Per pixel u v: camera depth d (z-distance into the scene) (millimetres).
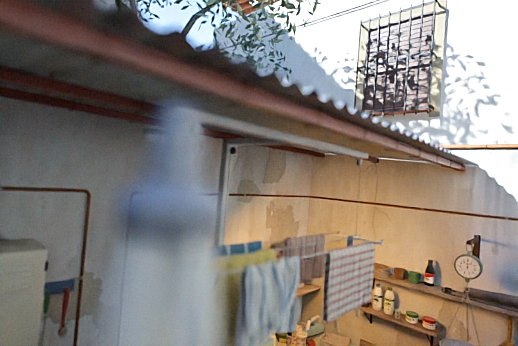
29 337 1353
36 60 868
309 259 1655
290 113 861
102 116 1793
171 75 601
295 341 2489
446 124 3475
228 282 1101
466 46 3404
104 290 1831
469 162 2082
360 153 1756
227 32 3760
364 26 4212
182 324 226
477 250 2278
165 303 235
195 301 226
